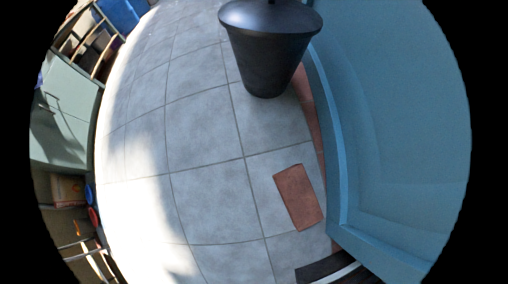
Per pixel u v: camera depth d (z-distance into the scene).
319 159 0.422
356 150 0.272
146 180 0.432
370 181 0.210
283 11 0.175
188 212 0.403
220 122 0.464
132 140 0.472
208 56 0.539
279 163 0.426
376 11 0.083
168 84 0.518
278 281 0.323
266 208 0.398
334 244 0.346
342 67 0.273
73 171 0.302
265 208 0.398
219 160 0.437
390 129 0.157
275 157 0.431
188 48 0.566
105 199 0.413
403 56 0.082
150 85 0.530
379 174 0.187
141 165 0.445
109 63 0.684
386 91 0.152
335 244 0.347
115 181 0.435
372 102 0.200
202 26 0.612
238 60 0.317
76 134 0.315
